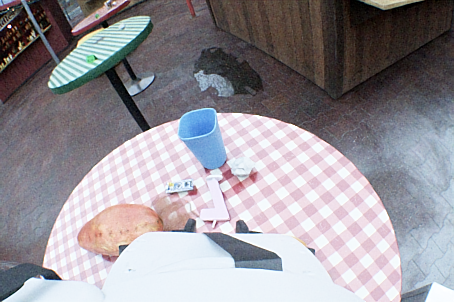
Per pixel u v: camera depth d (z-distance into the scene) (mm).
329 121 1822
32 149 2784
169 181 478
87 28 1853
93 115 2726
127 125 2393
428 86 1787
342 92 1929
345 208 363
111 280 74
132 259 95
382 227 326
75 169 2219
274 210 394
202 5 4258
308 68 2042
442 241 1048
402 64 2041
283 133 483
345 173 399
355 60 1746
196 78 2581
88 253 417
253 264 61
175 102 2408
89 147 2365
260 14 2160
